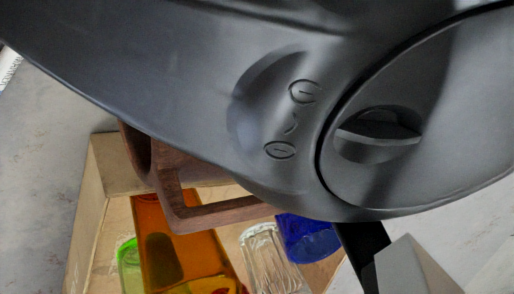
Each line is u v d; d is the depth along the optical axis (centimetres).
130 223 80.1
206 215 53.5
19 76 61.3
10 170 69.1
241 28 19.8
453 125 22.2
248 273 95.8
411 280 7.2
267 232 90.0
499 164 25.3
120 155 67.8
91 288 87.2
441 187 25.2
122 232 80.9
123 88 22.2
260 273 96.8
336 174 23.2
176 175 54.7
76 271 77.8
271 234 90.6
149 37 20.7
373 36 19.6
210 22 19.9
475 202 101.2
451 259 112.2
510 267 326.7
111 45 21.3
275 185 23.5
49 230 77.5
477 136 23.0
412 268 7.3
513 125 23.3
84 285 74.6
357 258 28.5
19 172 69.7
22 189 71.5
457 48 20.3
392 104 21.3
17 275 81.6
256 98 21.1
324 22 19.5
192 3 19.6
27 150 67.9
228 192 81.4
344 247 29.0
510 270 329.2
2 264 79.3
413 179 24.1
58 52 22.2
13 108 63.6
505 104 22.3
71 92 64.3
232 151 22.8
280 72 20.4
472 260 114.8
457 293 7.7
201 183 68.3
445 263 112.6
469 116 22.1
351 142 22.5
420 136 22.2
